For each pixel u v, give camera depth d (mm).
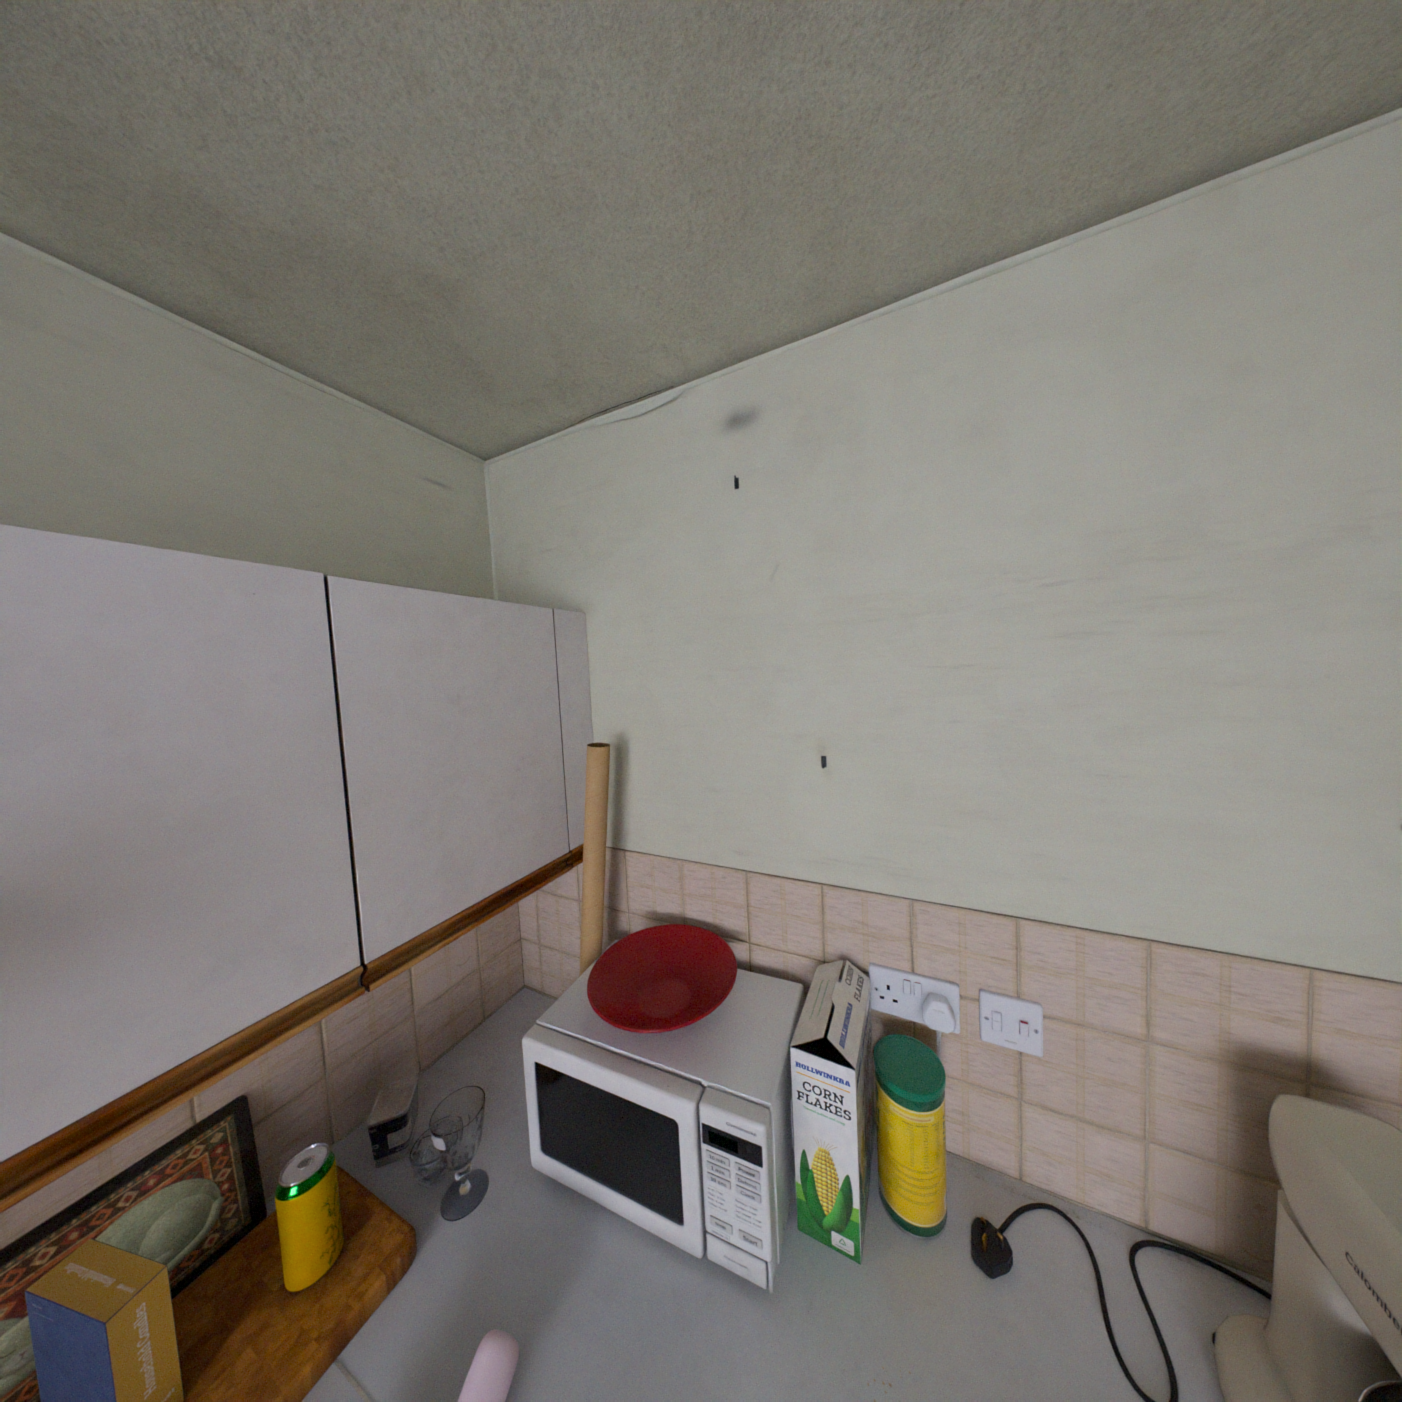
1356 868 525
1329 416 509
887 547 727
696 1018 665
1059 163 506
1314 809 537
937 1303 572
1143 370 576
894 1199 652
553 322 697
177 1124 637
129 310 616
